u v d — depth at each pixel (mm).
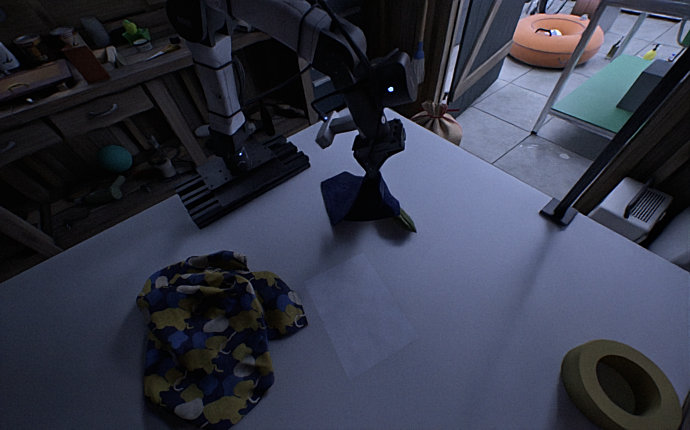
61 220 1636
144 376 504
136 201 1690
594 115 1878
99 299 608
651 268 564
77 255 686
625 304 524
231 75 552
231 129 623
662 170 1181
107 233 723
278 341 527
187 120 2150
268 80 2361
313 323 543
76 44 1399
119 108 1344
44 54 1367
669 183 1220
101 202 1673
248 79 2252
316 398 466
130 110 1375
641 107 445
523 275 573
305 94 1937
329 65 420
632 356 429
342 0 1849
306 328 538
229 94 568
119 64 1319
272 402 467
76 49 1138
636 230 1111
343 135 912
